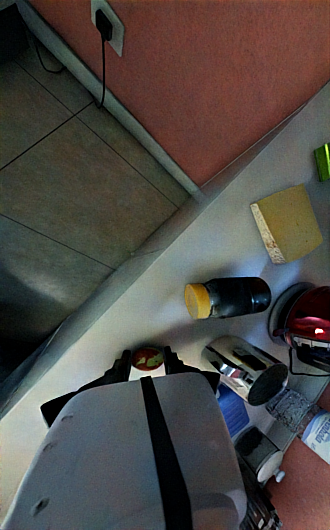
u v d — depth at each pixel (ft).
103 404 0.356
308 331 0.949
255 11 1.182
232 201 0.740
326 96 0.863
